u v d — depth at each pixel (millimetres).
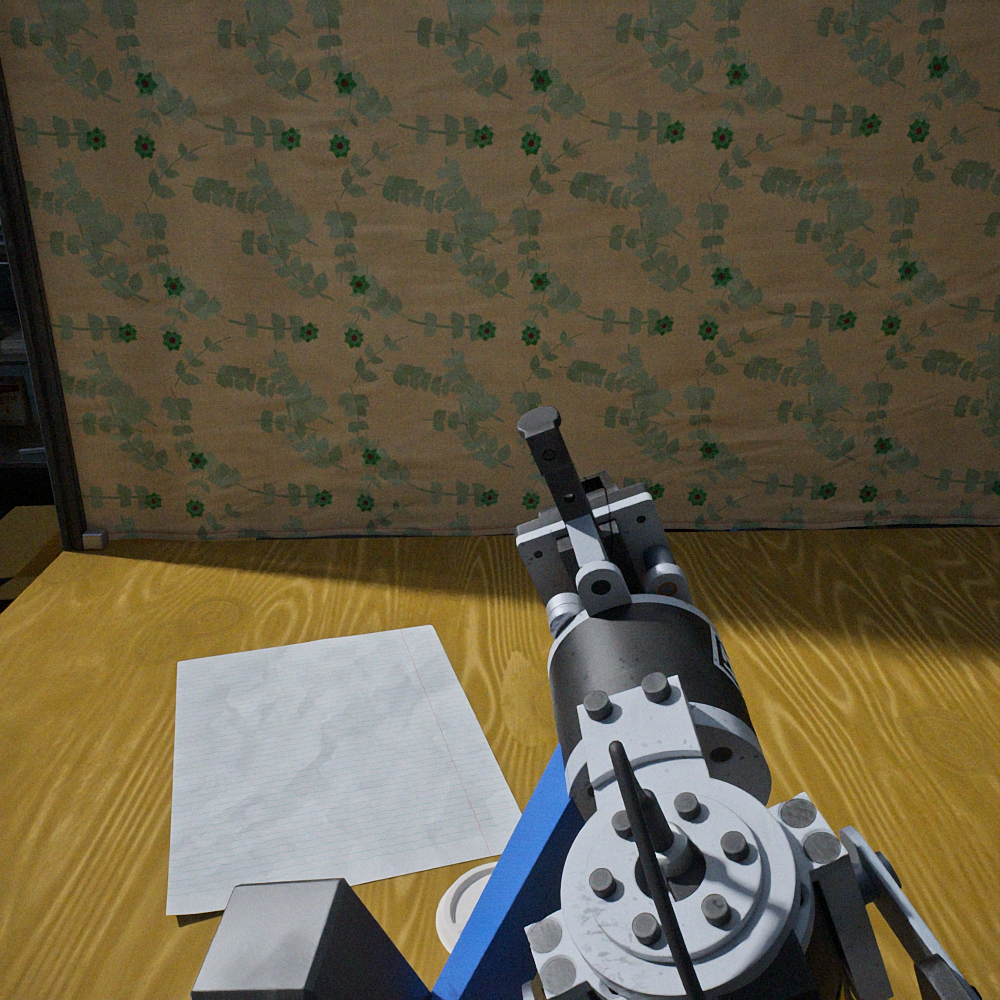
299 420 1024
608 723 262
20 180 932
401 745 706
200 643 854
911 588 932
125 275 976
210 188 950
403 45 906
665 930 200
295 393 1014
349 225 959
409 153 937
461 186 944
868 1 900
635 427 1029
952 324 1002
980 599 909
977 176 953
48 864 605
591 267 975
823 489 1052
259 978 209
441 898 570
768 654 820
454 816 634
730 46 911
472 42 903
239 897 227
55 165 939
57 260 968
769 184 946
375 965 225
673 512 1069
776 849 221
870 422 1032
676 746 248
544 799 281
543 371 1010
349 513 1066
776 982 206
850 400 1021
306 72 912
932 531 1057
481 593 933
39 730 738
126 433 1034
